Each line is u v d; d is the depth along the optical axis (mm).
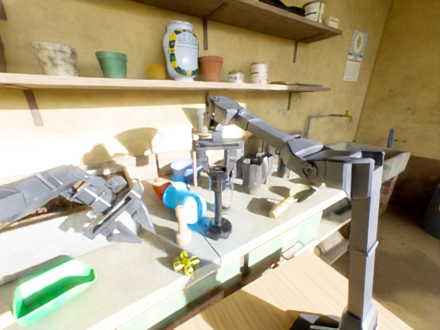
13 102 695
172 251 539
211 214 711
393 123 2053
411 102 1912
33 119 730
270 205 764
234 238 587
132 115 921
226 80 1148
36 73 704
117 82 645
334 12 1499
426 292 1215
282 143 327
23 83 533
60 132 790
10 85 547
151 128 990
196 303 522
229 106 415
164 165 1059
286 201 714
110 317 380
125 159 935
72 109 789
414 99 1891
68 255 510
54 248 487
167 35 766
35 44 567
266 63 1055
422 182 1956
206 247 553
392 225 1832
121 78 705
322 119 1863
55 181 313
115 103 867
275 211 671
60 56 597
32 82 537
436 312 1101
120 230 431
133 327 424
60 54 595
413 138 1948
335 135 2105
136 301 407
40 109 737
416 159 1959
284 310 467
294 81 1481
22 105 709
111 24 778
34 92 715
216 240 577
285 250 726
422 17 1755
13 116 705
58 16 693
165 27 800
